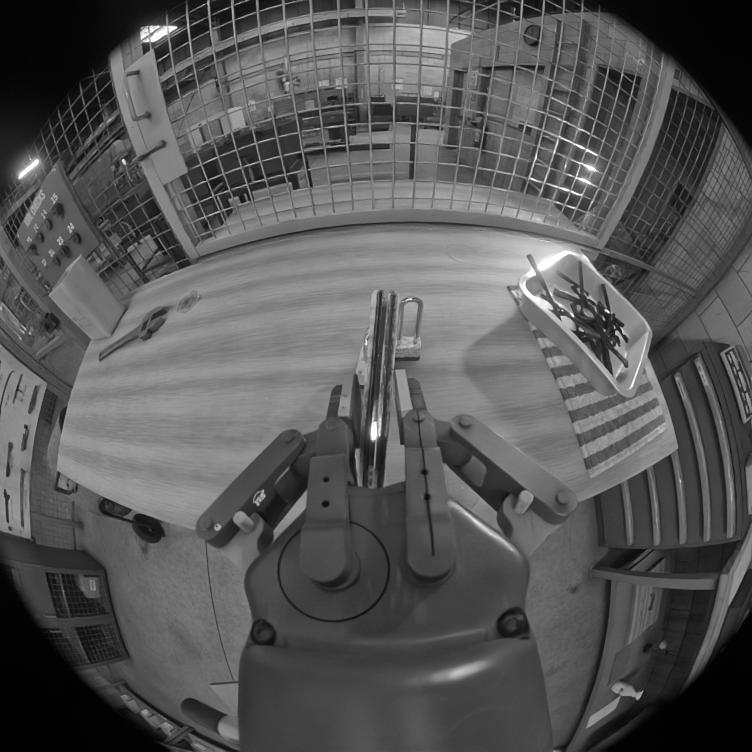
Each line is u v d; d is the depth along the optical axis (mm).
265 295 350
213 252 419
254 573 51
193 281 385
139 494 205
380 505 71
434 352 300
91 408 256
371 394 132
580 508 988
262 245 419
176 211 304
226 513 66
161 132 146
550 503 62
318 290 350
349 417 109
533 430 254
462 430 94
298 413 265
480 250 401
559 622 685
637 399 262
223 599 770
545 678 479
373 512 69
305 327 318
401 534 62
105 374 290
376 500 73
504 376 285
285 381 283
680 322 749
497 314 329
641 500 647
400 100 986
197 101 3409
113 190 2763
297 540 61
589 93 555
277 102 2653
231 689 136
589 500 1001
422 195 511
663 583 319
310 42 2640
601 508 909
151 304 367
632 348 290
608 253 457
